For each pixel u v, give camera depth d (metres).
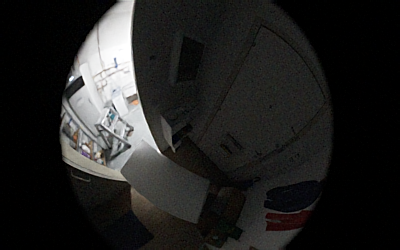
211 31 0.391
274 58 0.235
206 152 1.564
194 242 0.486
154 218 0.616
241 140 0.850
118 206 0.415
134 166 0.419
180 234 0.557
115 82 0.959
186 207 0.386
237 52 0.426
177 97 0.785
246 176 1.038
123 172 0.348
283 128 0.406
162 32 0.215
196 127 1.388
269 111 0.476
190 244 0.446
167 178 0.475
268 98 0.439
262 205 0.468
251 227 0.324
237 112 0.737
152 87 0.462
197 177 0.550
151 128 0.732
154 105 0.590
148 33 0.169
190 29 0.296
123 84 1.201
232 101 0.720
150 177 0.430
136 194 0.734
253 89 0.509
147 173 0.437
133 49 0.177
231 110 0.778
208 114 1.046
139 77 0.324
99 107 0.658
